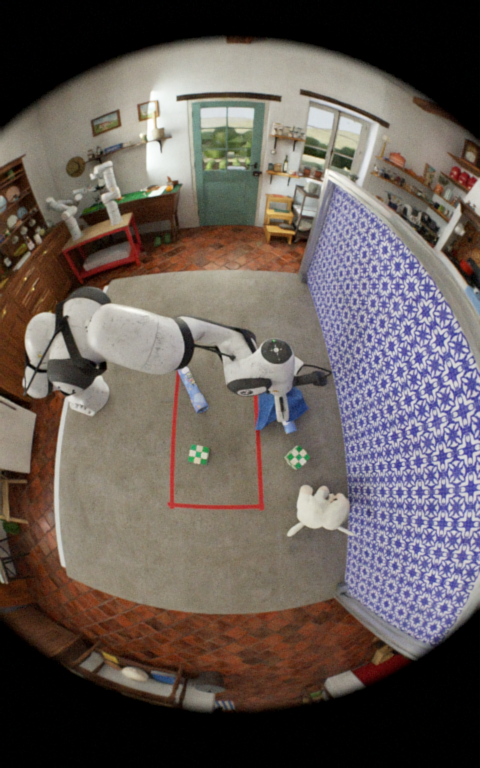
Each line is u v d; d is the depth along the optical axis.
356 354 0.679
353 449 0.671
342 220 0.627
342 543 0.567
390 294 0.463
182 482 0.678
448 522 0.195
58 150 0.867
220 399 0.815
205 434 0.756
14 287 1.139
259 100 0.875
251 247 2.491
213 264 2.302
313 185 1.799
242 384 0.489
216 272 1.130
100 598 0.789
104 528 0.571
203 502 0.651
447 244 1.582
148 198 1.791
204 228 2.739
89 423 0.749
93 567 0.476
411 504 0.334
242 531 0.607
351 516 0.597
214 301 1.028
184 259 2.353
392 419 0.477
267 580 0.515
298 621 0.792
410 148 0.890
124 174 1.715
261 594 0.484
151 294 1.052
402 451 0.418
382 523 0.421
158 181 1.953
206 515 0.630
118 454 0.706
